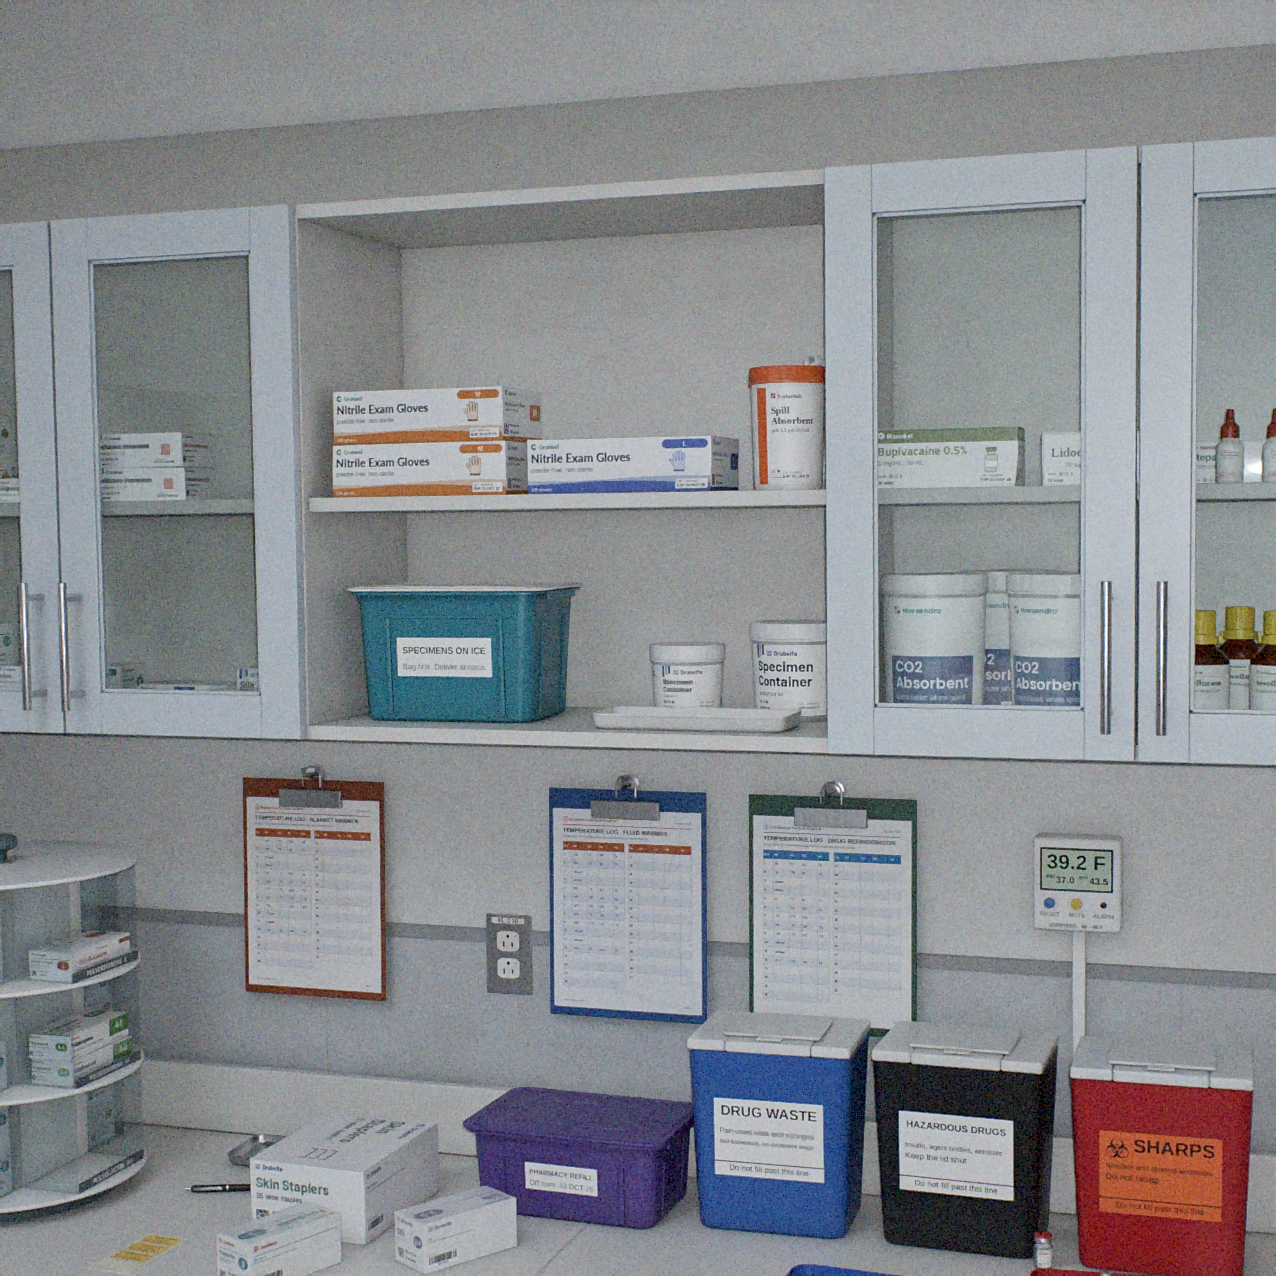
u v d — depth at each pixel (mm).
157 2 2901
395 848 2872
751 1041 2492
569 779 2780
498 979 2830
